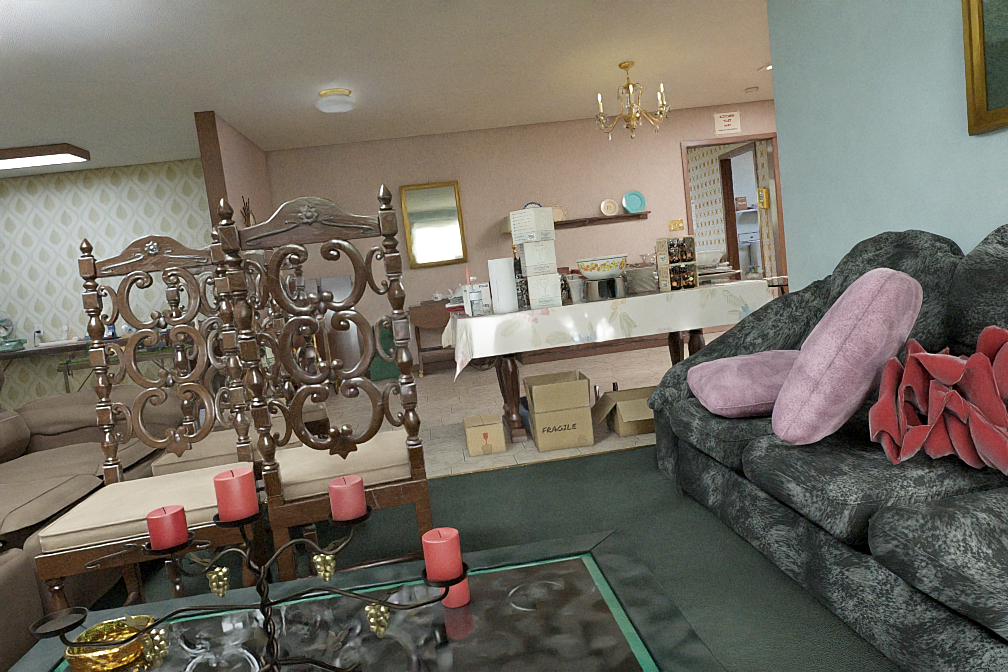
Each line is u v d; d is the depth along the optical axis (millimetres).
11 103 4453
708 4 4172
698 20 4449
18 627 1716
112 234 6781
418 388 6164
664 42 4837
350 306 1759
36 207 6690
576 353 6859
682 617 1100
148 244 2136
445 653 1082
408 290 7118
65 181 6696
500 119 6705
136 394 3006
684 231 7358
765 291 3610
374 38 4066
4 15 3185
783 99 3359
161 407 2987
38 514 1973
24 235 6701
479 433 3669
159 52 3877
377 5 3587
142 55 3891
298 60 4291
